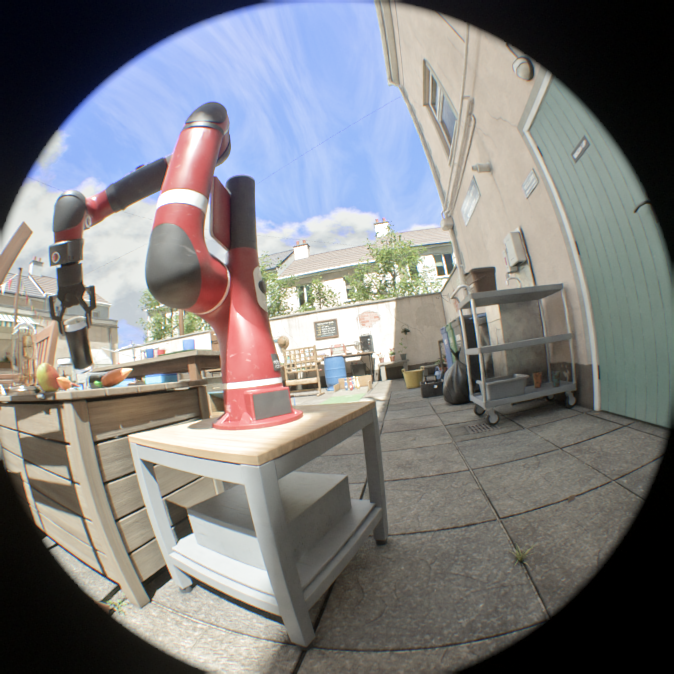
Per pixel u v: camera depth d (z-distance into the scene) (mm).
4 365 4781
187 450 448
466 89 2205
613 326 1197
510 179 2152
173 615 420
